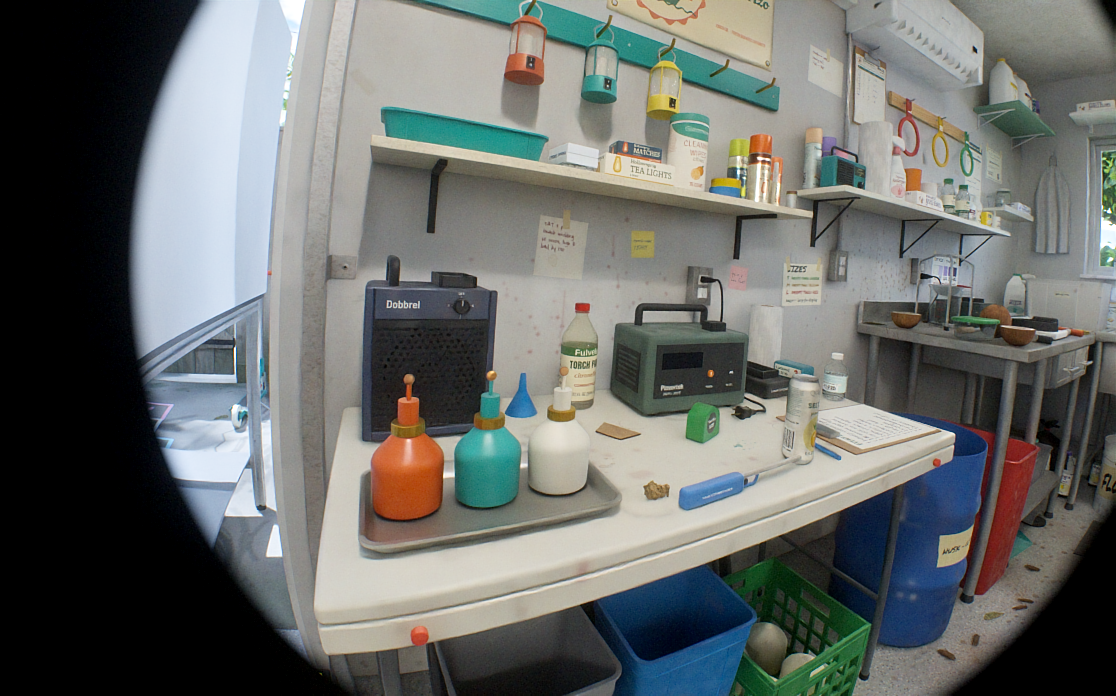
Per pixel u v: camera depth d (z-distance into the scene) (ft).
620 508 2.021
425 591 1.359
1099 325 6.510
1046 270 8.524
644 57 4.022
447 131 2.778
